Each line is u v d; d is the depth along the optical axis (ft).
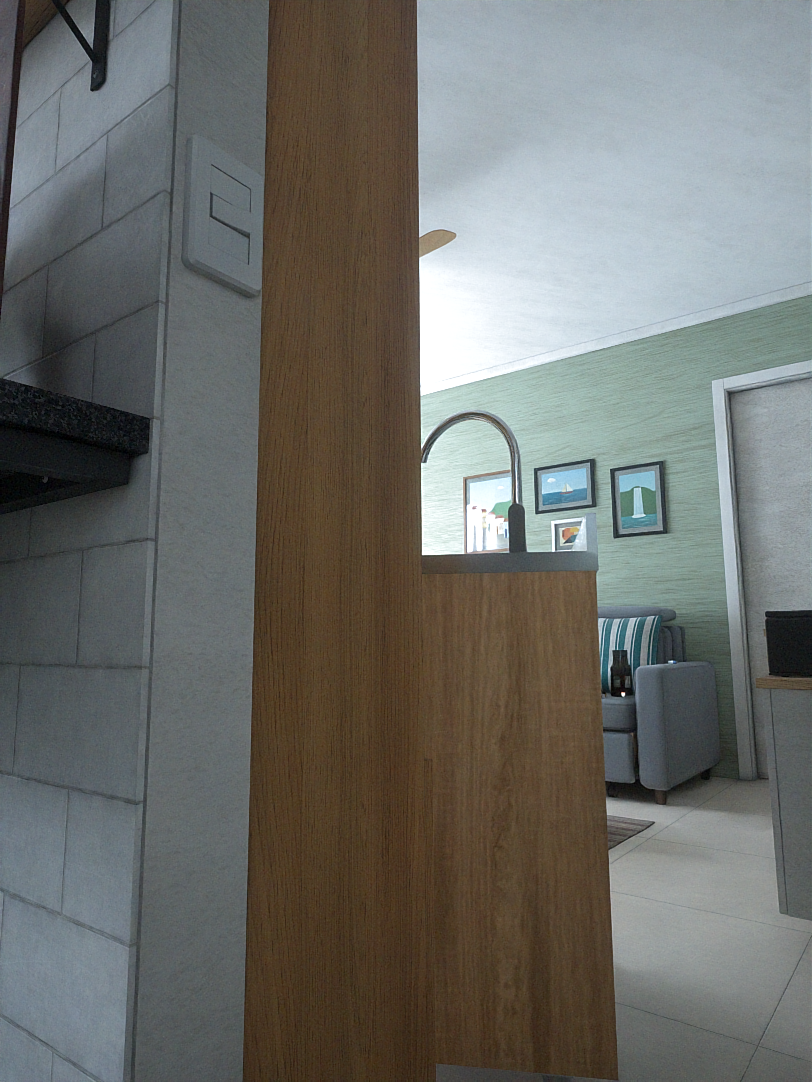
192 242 2.005
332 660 2.425
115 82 2.246
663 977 5.052
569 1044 3.225
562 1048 3.227
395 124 3.028
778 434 12.517
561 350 14.903
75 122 2.385
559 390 14.993
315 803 2.302
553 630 3.492
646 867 7.487
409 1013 2.574
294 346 2.419
